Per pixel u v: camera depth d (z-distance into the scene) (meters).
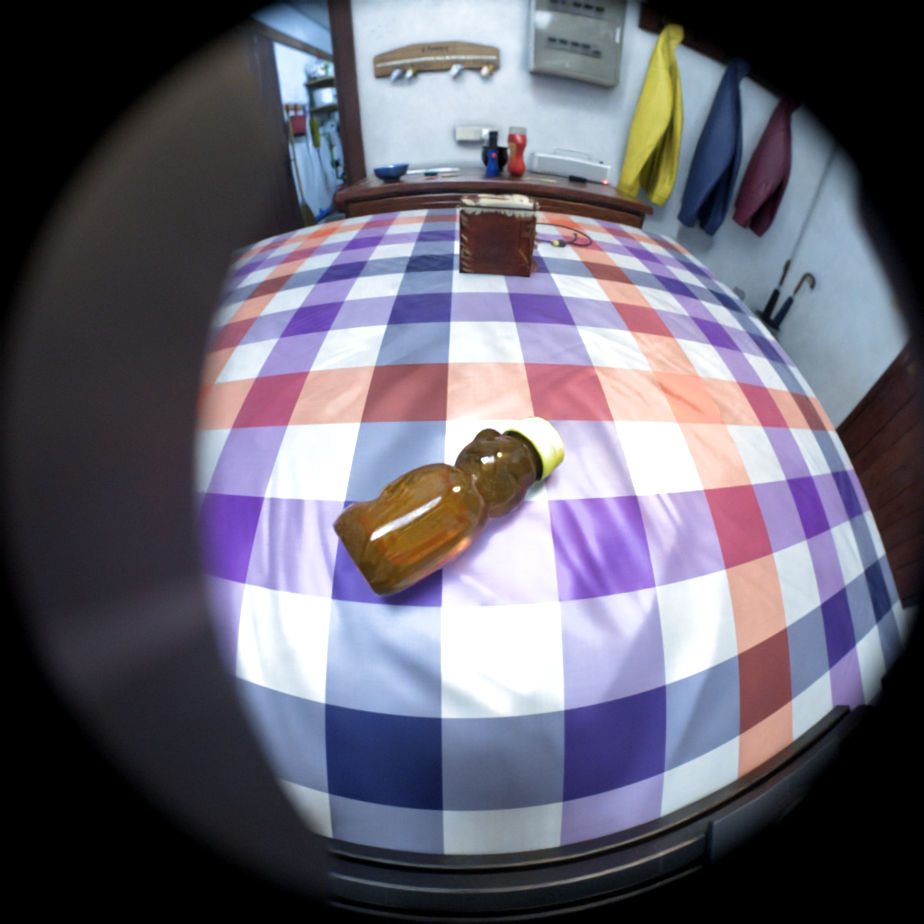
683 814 0.070
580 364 0.306
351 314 0.365
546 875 0.052
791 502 0.207
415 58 0.477
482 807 0.103
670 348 0.331
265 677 0.147
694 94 0.419
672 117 0.517
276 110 0.897
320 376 0.301
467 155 0.859
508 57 0.478
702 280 0.490
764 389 0.301
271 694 0.141
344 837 0.080
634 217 0.695
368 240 0.536
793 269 0.867
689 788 0.087
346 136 0.746
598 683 0.150
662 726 0.124
